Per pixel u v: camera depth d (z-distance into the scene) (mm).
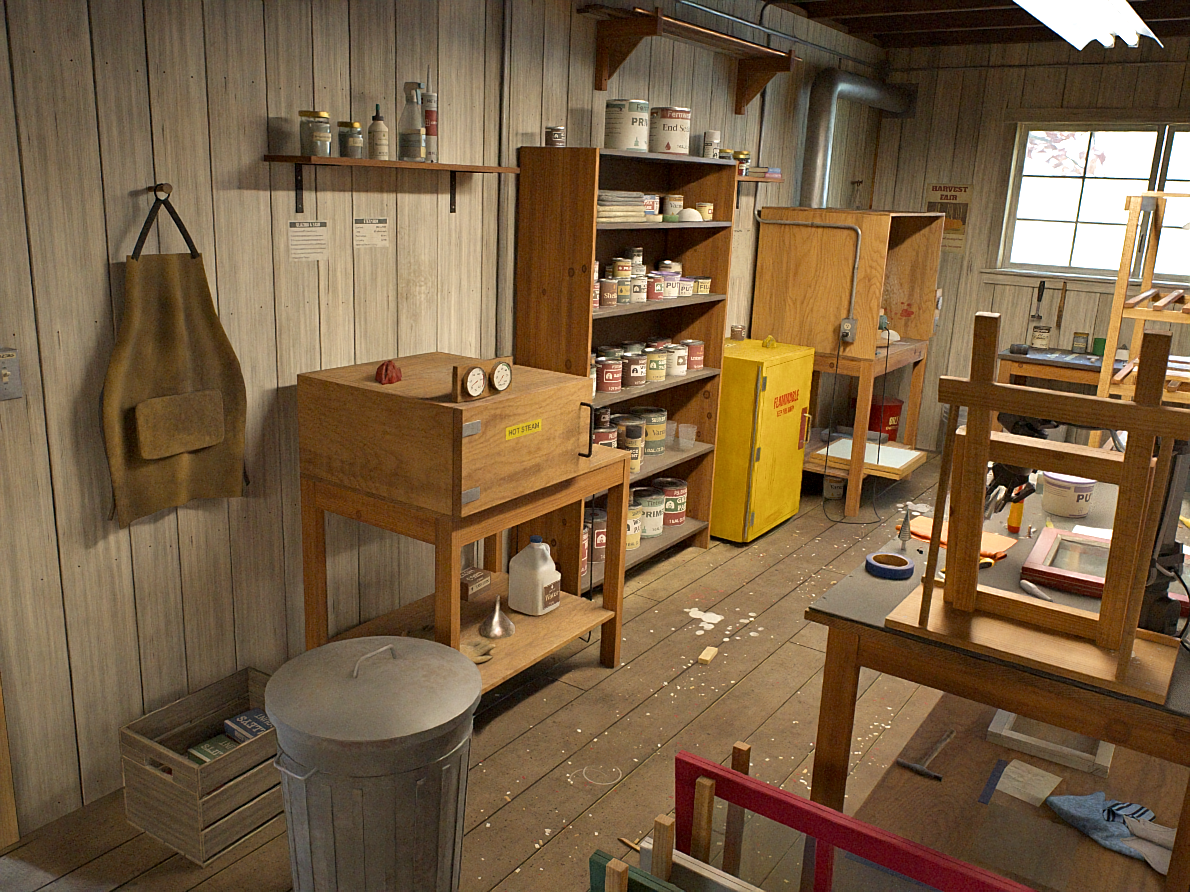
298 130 2865
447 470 2654
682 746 3094
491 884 2453
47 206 2329
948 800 2501
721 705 3349
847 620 1978
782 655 3728
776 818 1793
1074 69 5923
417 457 2711
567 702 3326
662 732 3167
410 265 3326
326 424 2902
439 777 2126
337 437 2885
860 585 2136
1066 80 5958
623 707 3307
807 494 5719
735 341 5126
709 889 1719
